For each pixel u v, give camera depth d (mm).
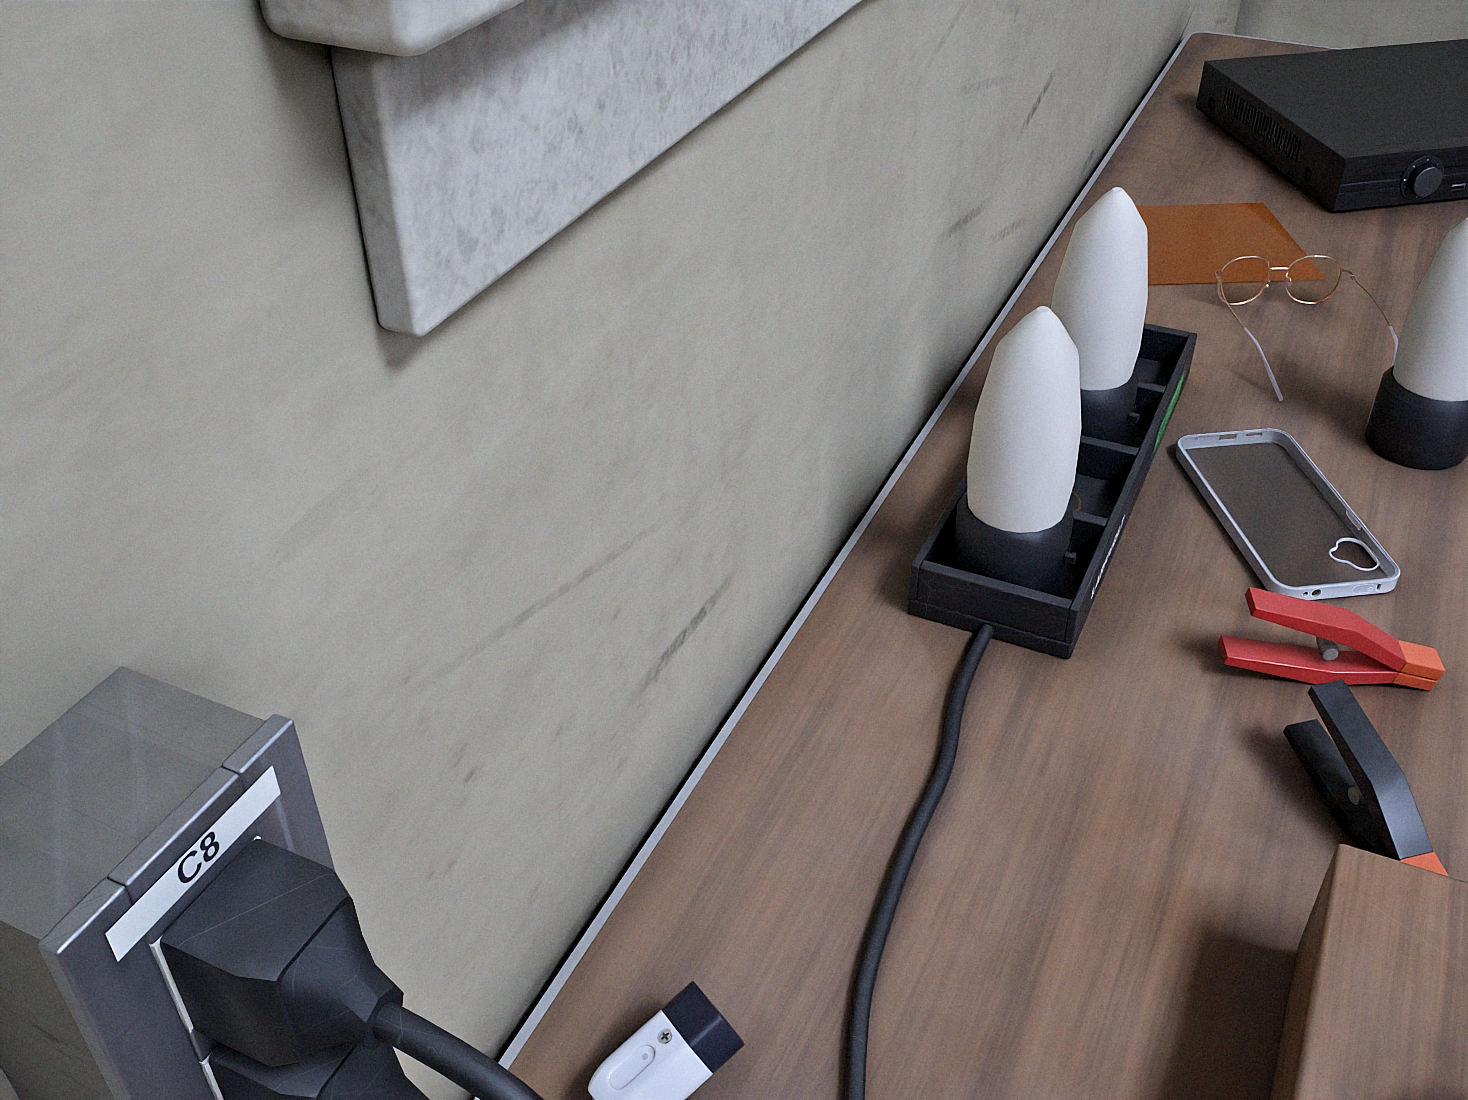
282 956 290
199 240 323
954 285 962
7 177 273
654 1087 539
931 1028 589
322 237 361
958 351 1021
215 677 367
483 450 459
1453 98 1294
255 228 338
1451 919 538
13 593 300
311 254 359
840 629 791
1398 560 834
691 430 612
